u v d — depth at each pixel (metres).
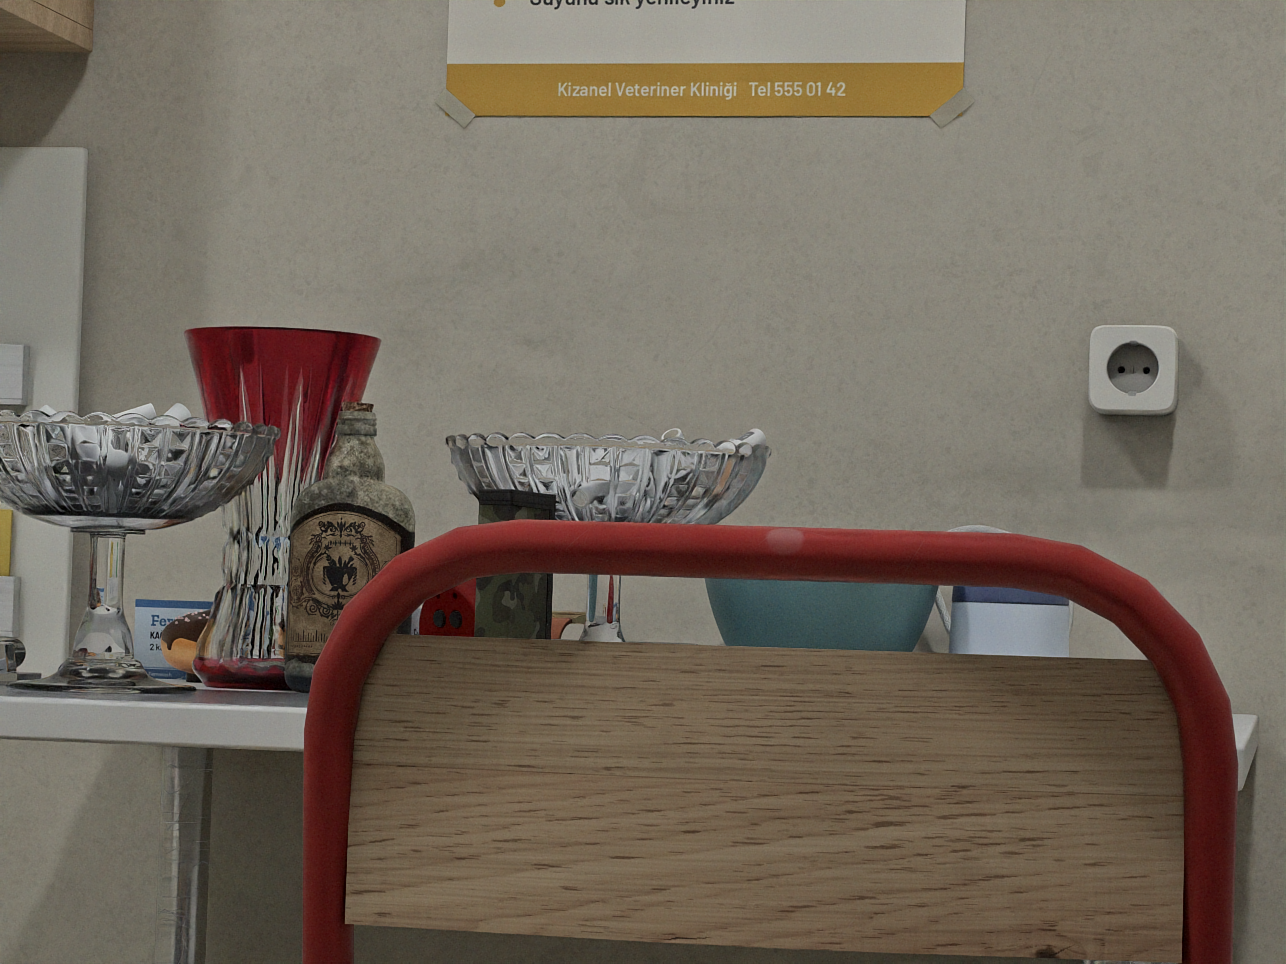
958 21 2.517
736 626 2.341
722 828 1.286
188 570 2.626
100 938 2.627
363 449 2.159
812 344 2.531
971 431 2.503
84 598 2.643
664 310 2.556
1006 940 1.278
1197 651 1.269
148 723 1.879
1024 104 2.506
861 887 1.279
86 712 1.887
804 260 2.535
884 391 2.518
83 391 2.651
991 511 2.497
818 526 2.523
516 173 2.585
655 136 2.564
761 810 1.284
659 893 1.289
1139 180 2.485
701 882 1.286
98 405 2.648
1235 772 1.273
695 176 2.556
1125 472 2.477
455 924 1.310
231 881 2.607
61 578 2.622
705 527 1.295
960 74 2.515
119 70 2.657
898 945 1.278
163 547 2.631
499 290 2.584
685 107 2.558
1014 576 1.274
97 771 2.634
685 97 2.559
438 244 2.596
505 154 2.588
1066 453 2.487
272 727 1.863
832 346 2.527
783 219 2.540
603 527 1.298
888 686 1.282
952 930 1.278
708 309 2.549
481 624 1.837
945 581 1.281
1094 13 2.498
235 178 2.633
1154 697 1.281
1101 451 2.482
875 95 2.528
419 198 2.601
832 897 1.280
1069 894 1.278
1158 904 1.278
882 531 1.287
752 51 2.549
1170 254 2.478
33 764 2.646
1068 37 2.501
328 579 2.151
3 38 2.597
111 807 2.630
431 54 2.604
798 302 2.534
